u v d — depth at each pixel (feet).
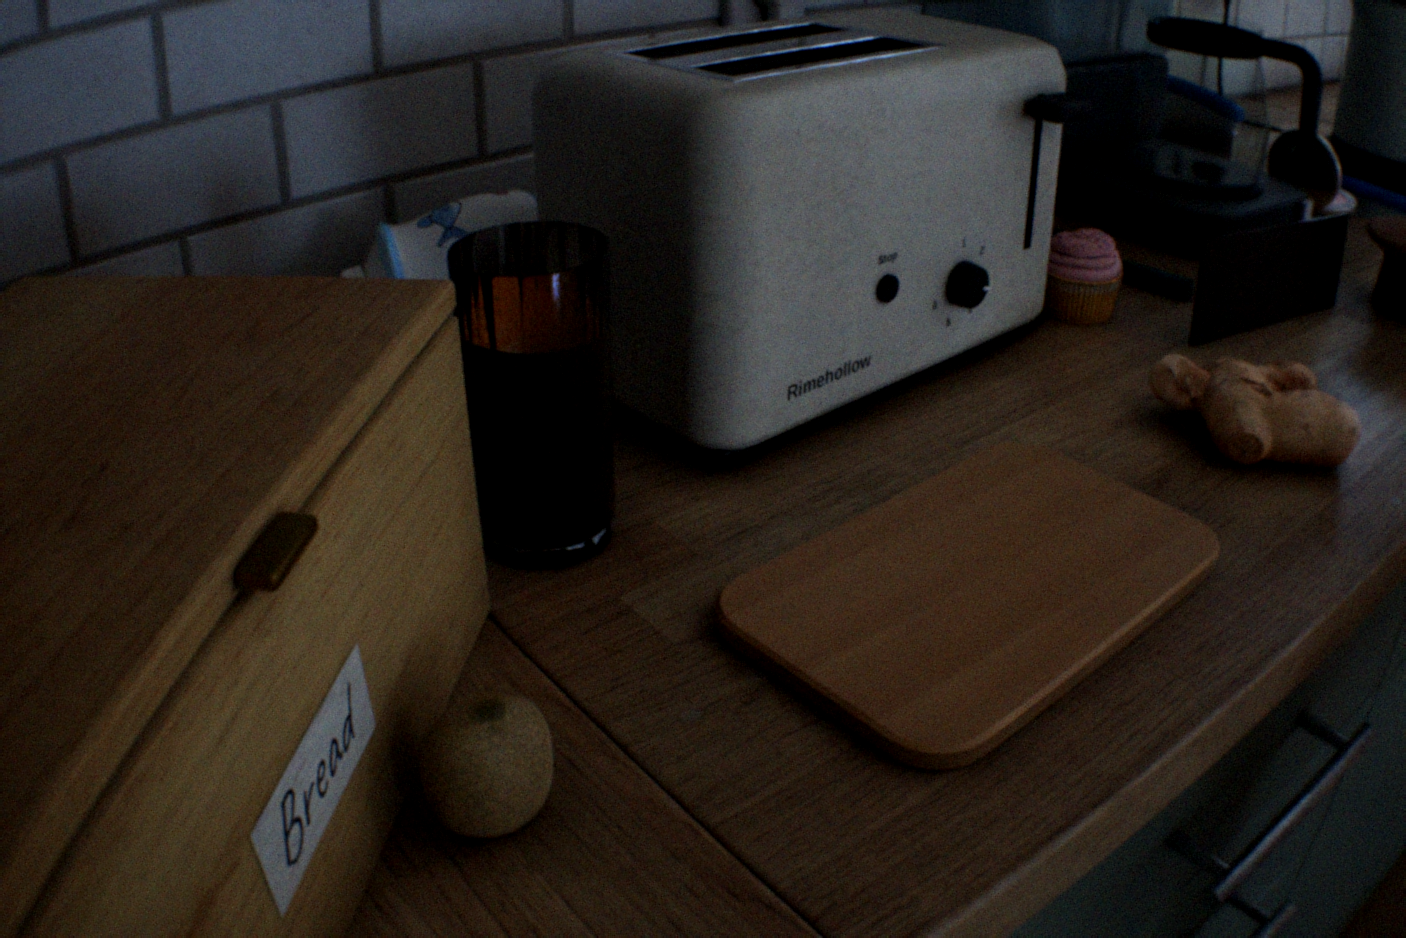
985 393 2.261
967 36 2.200
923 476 1.994
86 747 0.715
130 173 2.227
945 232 2.115
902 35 2.183
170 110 2.233
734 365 1.890
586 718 1.480
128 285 1.450
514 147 2.793
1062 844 1.291
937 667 1.504
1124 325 2.555
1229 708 1.485
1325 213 3.318
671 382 1.961
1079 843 1.323
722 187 1.748
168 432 1.097
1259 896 2.464
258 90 2.338
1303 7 4.892
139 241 2.302
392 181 2.635
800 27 2.263
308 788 1.073
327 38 2.388
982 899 1.220
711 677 1.551
